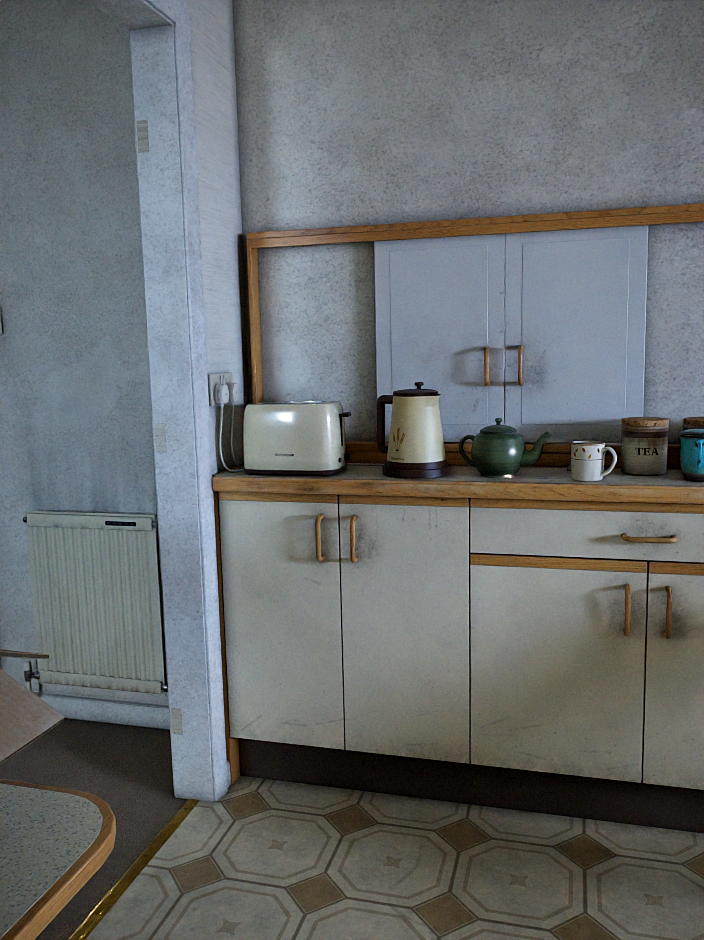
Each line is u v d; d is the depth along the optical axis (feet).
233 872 6.341
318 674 7.194
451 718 6.925
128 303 8.211
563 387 7.100
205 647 7.135
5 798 2.970
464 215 7.223
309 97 7.434
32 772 7.944
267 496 7.070
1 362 8.705
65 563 8.626
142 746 8.419
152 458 8.393
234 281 7.631
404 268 7.315
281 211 7.657
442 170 7.217
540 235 6.973
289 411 6.924
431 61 7.109
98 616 8.624
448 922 5.734
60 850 2.655
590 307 6.947
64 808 2.899
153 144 6.578
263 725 7.414
